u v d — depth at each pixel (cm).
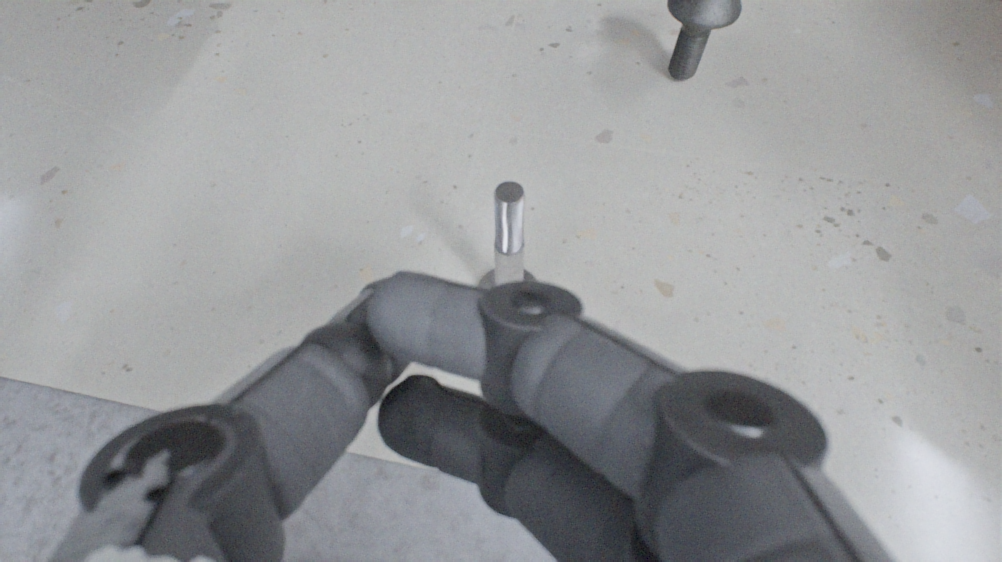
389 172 23.9
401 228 22.4
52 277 21.8
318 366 8.3
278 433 7.2
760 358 19.2
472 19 29.0
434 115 25.6
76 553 5.2
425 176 23.8
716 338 19.6
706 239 21.7
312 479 7.7
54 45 29.0
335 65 27.5
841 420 18.0
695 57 24.8
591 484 7.9
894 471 17.2
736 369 19.0
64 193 23.9
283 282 21.3
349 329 9.4
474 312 8.2
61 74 27.8
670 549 5.1
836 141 24.0
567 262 21.4
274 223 22.8
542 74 26.7
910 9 28.3
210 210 23.2
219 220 22.9
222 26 29.4
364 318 9.9
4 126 26.1
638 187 23.1
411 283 8.8
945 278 20.5
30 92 27.2
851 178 23.0
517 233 16.1
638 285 20.8
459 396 9.8
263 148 24.9
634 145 24.3
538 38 28.1
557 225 22.3
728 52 27.1
